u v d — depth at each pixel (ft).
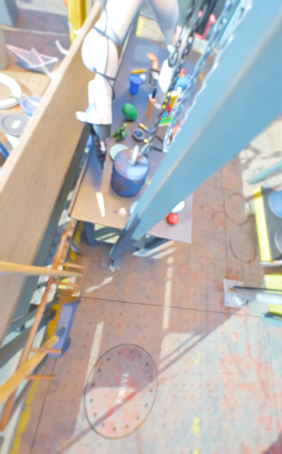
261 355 5.221
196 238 5.916
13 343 2.063
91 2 2.295
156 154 3.095
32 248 1.832
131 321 4.469
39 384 3.571
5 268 1.026
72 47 1.768
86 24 1.962
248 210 7.134
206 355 4.746
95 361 3.973
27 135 1.302
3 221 1.220
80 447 3.448
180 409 4.157
